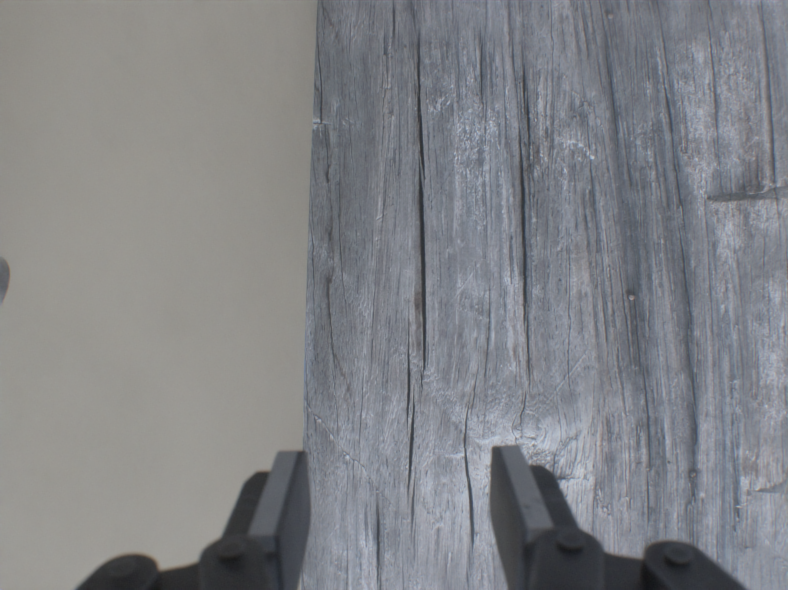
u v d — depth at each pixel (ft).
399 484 2.540
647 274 2.286
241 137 2.139
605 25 2.356
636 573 0.350
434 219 2.534
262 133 2.281
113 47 1.514
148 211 1.677
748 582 2.130
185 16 1.798
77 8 1.386
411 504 2.522
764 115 2.174
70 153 1.396
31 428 1.297
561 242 2.384
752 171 2.183
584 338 2.347
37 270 1.314
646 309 2.283
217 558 0.352
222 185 2.033
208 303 1.970
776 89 2.162
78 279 1.434
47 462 1.338
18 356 1.265
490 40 2.489
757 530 2.132
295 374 2.592
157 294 1.723
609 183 2.337
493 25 2.487
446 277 2.512
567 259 2.375
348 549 2.595
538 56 2.430
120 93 1.550
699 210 2.237
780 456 2.120
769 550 2.115
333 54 2.691
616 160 2.332
